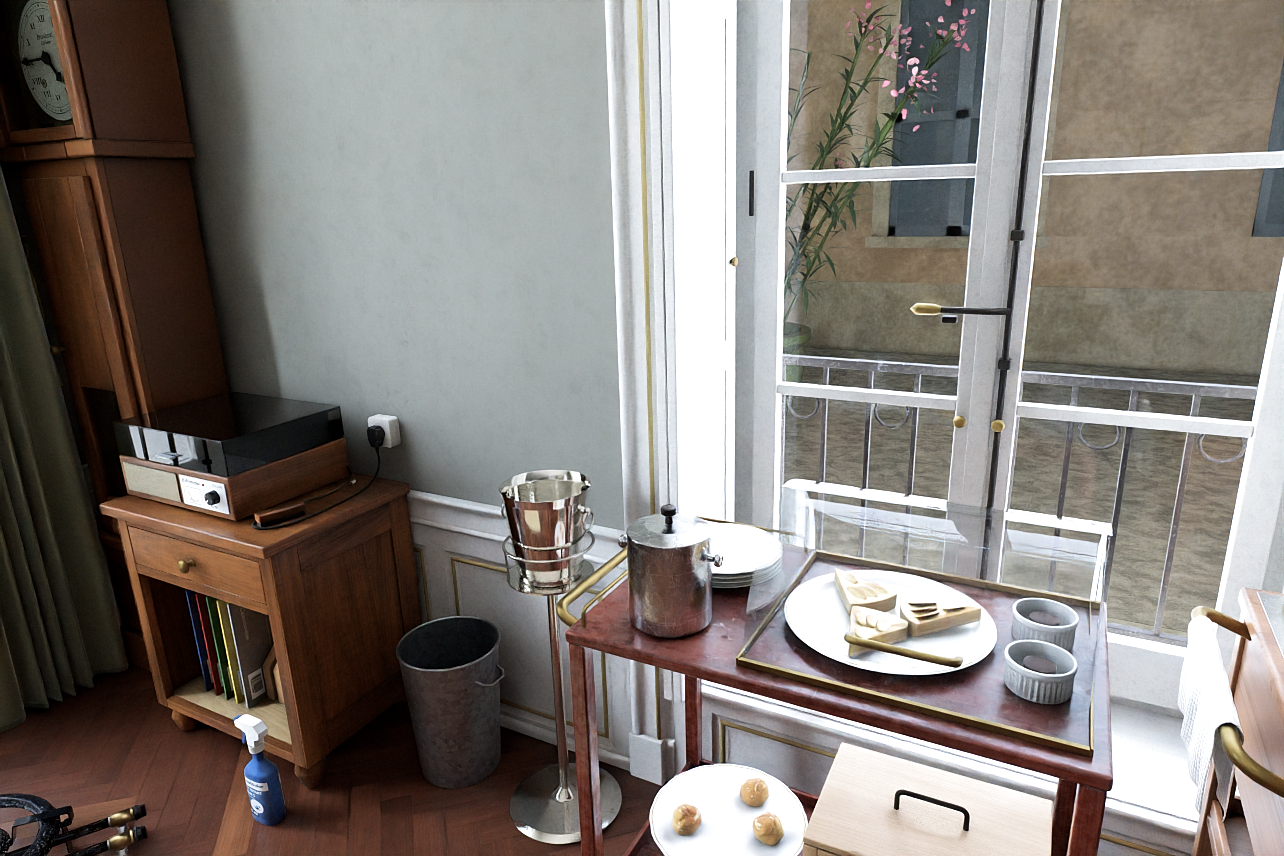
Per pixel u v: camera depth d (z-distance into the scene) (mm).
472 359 1980
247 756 2157
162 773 2101
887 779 1416
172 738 2239
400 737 2215
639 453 1788
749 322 1962
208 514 1970
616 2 1535
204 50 2140
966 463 1748
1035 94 1502
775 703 1823
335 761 2127
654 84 1467
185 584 2012
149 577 2161
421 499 2158
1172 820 1462
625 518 1840
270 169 2140
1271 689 1003
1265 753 1039
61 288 2217
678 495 1677
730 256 1761
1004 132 1550
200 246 2295
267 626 2191
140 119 2085
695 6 1498
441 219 1911
